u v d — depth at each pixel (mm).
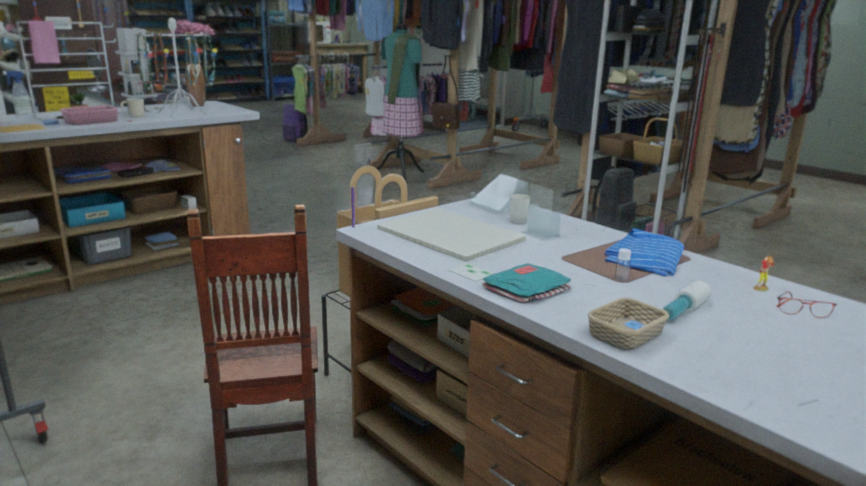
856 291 4028
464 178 6320
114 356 3107
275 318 2094
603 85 4629
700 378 1401
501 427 1785
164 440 2523
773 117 4397
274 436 2558
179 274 4047
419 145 7953
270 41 10924
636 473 1686
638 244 2091
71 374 2953
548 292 1776
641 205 4788
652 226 4457
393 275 2448
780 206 5436
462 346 2091
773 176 6804
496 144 7829
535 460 1761
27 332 3313
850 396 1351
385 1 6124
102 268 3852
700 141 4301
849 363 1478
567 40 4693
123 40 4282
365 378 2498
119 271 3966
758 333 1604
